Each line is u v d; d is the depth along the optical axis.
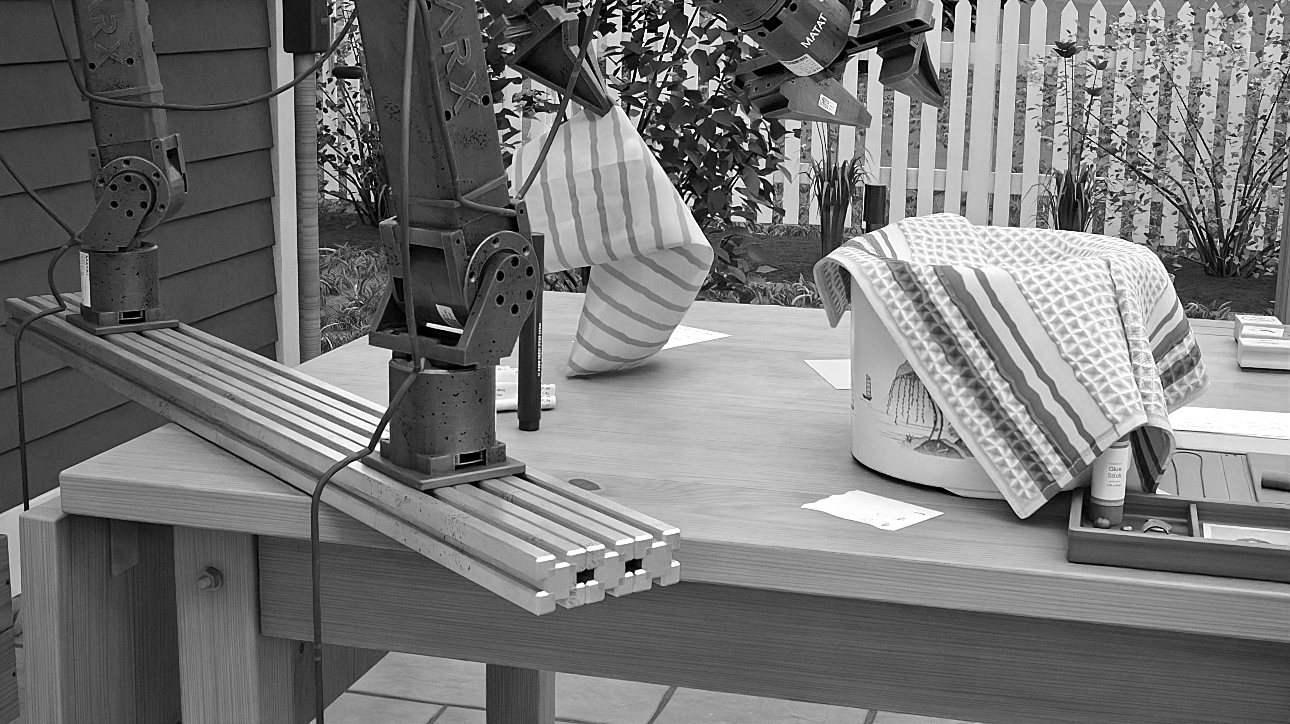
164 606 1.253
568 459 1.150
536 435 1.210
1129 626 0.940
